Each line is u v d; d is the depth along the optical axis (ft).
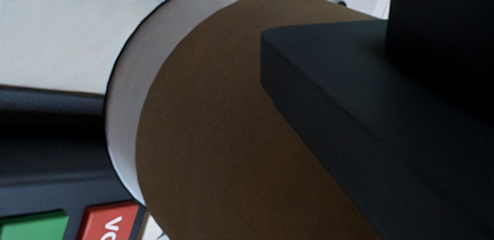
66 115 0.749
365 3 0.746
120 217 0.711
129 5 0.778
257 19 0.260
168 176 0.251
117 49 0.792
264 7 0.272
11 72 0.667
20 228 0.580
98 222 0.681
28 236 0.594
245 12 0.273
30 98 0.690
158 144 0.261
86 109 0.774
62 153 0.677
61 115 0.742
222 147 0.212
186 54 0.269
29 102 0.691
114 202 0.712
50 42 0.695
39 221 0.600
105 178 0.680
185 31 0.298
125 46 0.336
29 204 0.595
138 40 0.331
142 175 0.286
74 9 0.705
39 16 0.668
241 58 0.235
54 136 0.747
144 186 0.287
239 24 0.262
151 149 0.268
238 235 0.195
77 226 0.673
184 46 0.276
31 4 0.653
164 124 0.258
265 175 0.186
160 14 0.335
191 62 0.261
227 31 0.262
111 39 0.776
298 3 0.272
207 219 0.217
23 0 0.642
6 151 0.621
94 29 0.744
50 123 0.732
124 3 0.769
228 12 0.280
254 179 0.190
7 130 0.682
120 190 0.712
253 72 0.222
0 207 0.565
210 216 0.214
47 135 0.736
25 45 0.668
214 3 0.313
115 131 0.333
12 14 0.638
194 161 0.228
